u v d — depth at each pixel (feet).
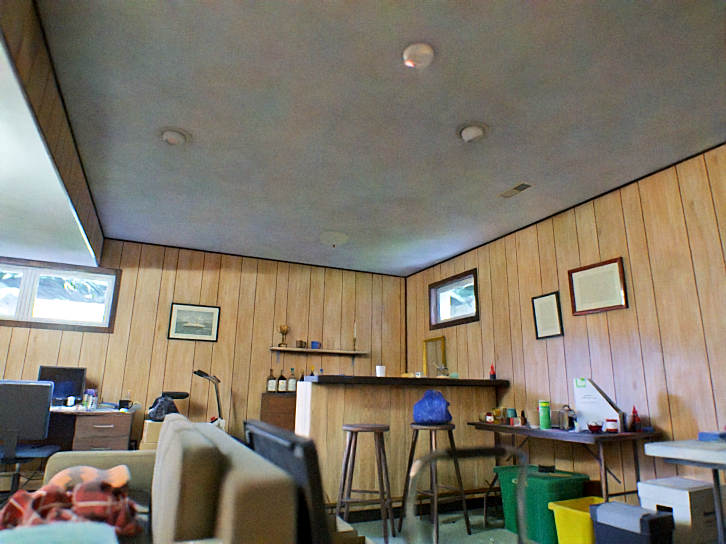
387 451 11.668
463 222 13.086
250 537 3.544
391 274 19.166
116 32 6.121
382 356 18.229
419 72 6.889
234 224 13.548
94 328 14.162
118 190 11.251
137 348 14.593
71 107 7.827
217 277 16.187
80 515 5.204
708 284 8.529
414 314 18.501
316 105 7.754
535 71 6.796
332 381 10.842
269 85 7.243
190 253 15.975
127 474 7.057
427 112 7.899
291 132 8.596
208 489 3.967
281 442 4.523
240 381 15.723
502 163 9.630
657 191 9.698
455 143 8.885
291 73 6.956
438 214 12.523
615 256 10.470
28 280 13.900
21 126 6.554
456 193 11.160
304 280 17.555
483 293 14.695
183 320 15.350
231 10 5.763
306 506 4.246
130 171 10.232
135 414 14.146
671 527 6.783
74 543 3.890
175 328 15.194
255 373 15.999
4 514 5.363
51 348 13.579
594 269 10.896
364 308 18.370
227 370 15.624
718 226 8.481
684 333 8.833
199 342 15.443
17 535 3.937
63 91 7.385
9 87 5.661
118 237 14.894
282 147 9.143
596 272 10.837
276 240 14.973
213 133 8.654
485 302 14.550
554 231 12.266
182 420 6.909
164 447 5.785
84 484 5.283
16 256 13.522
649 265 9.679
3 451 10.600
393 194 11.286
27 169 7.910
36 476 12.694
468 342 15.094
